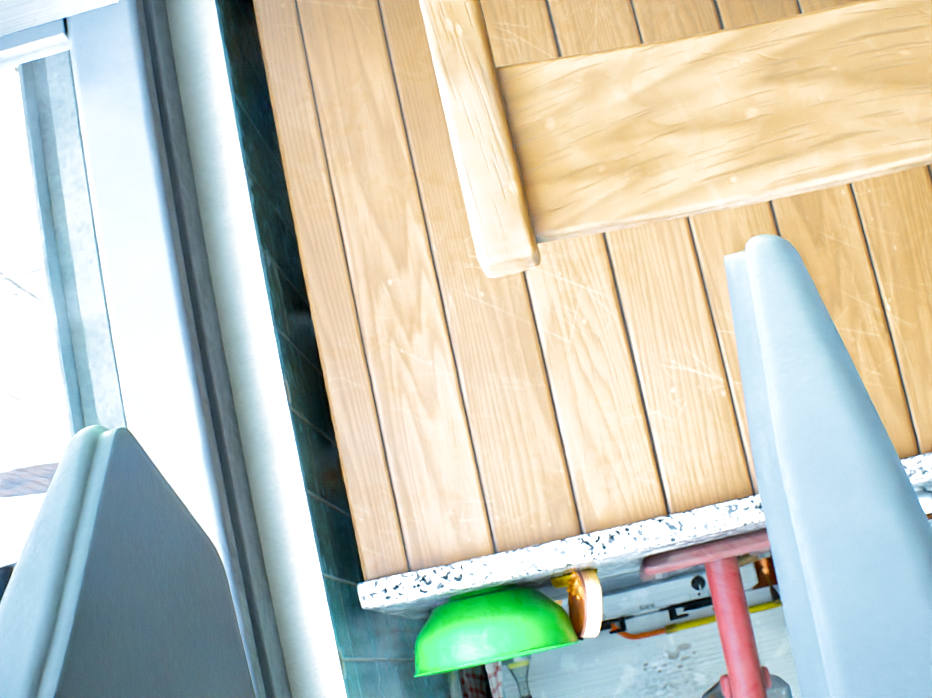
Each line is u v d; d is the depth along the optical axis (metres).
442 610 1.947
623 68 0.846
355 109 1.994
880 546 0.058
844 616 0.057
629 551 1.851
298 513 1.928
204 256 1.973
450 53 0.831
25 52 1.917
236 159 2.016
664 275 1.924
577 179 0.836
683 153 0.842
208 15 2.056
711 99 0.845
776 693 2.036
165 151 1.890
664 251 1.929
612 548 1.850
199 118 2.031
